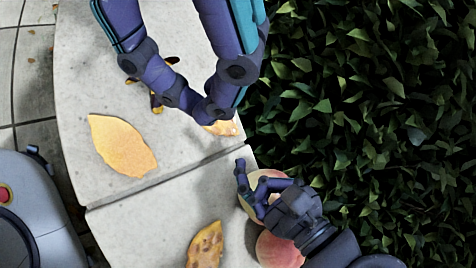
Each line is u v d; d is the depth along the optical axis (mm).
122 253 123
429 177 331
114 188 148
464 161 316
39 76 398
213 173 243
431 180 323
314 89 441
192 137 240
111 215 134
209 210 217
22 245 114
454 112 263
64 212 261
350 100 385
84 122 145
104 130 151
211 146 257
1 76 273
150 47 65
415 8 231
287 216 136
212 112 66
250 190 181
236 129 292
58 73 132
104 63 178
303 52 458
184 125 237
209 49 319
